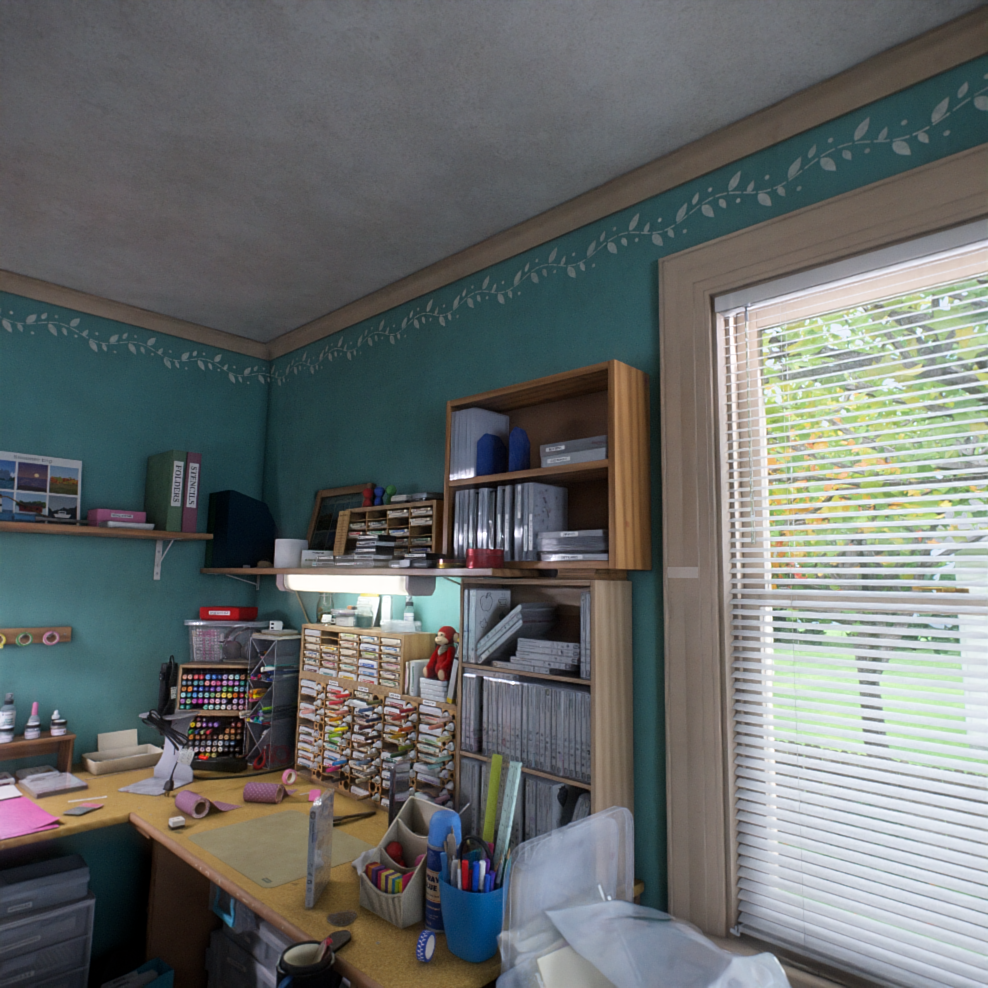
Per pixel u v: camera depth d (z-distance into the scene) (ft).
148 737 8.195
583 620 4.892
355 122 4.880
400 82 4.479
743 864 4.439
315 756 7.139
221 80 4.489
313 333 8.875
